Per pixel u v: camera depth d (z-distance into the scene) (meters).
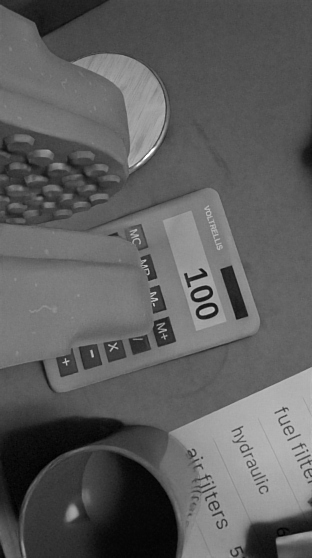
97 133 0.061
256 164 0.371
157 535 0.339
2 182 0.065
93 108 0.060
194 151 0.379
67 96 0.057
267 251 0.360
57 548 0.290
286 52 0.380
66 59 0.407
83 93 0.059
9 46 0.052
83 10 0.397
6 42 0.052
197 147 0.380
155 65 0.395
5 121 0.051
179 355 0.343
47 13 0.384
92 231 0.366
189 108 0.385
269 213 0.364
